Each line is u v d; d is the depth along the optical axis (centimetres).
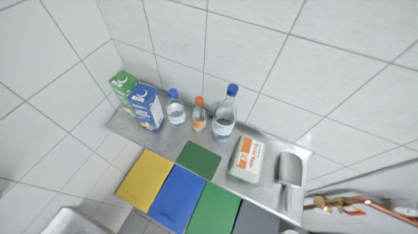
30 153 55.3
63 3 47.7
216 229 100.9
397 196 60.7
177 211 105.1
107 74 71.2
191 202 108.1
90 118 72.0
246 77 51.7
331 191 78.6
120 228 147.4
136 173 116.4
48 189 66.7
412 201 54.0
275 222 104.1
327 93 44.0
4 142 47.7
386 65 33.9
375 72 35.7
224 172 61.6
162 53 60.2
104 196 105.3
